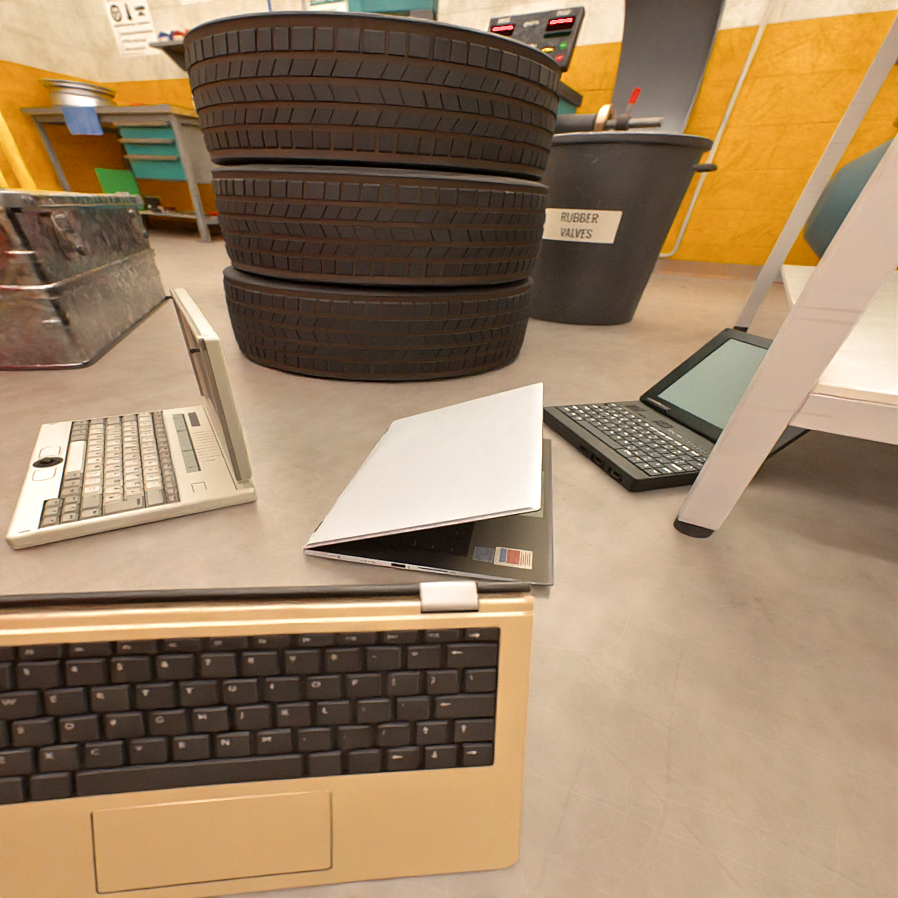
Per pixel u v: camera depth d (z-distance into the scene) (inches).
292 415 30.13
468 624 8.83
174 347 42.45
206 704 8.70
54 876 9.12
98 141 156.27
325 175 27.13
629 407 31.01
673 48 86.69
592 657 14.66
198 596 8.62
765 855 10.48
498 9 97.49
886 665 14.91
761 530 20.93
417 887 9.74
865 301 13.47
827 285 13.65
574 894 9.75
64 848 9.03
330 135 27.03
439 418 25.73
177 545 18.64
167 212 140.57
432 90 26.03
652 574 18.12
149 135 123.58
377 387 35.20
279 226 29.53
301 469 24.20
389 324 32.60
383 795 9.41
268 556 18.26
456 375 37.02
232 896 9.57
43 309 33.41
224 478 21.80
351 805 9.39
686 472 23.49
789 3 80.59
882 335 21.47
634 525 20.92
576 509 21.88
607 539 19.96
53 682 8.38
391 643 8.91
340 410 31.12
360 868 9.68
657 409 30.72
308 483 23.04
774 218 95.09
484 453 19.59
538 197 32.53
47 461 22.26
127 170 162.03
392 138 26.97
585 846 10.43
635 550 19.38
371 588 8.90
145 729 8.78
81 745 8.80
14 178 143.10
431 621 8.75
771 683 14.12
